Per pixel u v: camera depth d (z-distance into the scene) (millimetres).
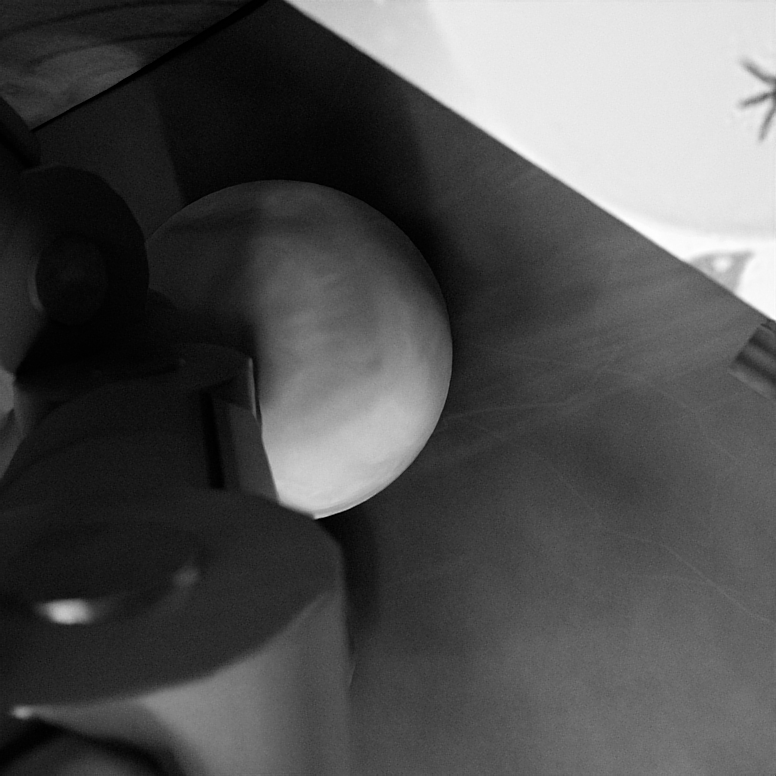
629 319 104
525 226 111
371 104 123
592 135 51
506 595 109
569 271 108
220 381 64
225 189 98
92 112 149
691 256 53
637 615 102
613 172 52
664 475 101
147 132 143
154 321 76
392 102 121
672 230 53
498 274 112
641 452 102
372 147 123
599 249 106
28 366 67
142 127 144
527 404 109
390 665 116
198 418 56
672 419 101
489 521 111
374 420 91
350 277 89
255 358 86
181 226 93
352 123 124
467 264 115
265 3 133
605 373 105
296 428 88
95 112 149
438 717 112
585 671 104
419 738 113
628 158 51
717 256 53
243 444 55
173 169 140
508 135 51
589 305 107
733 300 99
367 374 89
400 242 97
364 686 118
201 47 139
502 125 51
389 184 121
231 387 64
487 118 51
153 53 139
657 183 52
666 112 51
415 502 116
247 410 63
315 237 90
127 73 143
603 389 105
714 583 98
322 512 98
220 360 69
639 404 103
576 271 108
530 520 108
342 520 121
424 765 113
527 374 110
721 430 98
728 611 97
